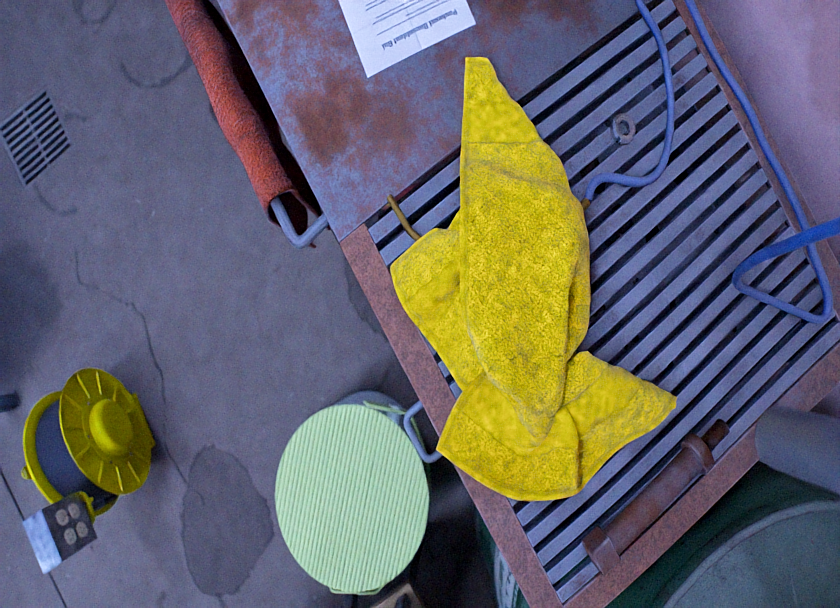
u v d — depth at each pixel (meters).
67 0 1.313
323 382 1.277
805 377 0.421
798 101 0.415
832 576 0.407
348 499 0.909
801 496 0.409
